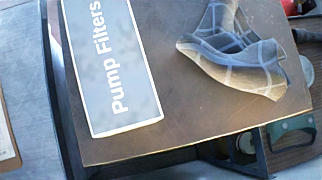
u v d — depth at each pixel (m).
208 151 1.378
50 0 1.467
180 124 0.350
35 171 0.505
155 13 0.370
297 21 0.759
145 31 0.364
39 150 0.513
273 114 0.365
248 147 0.863
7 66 0.532
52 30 1.440
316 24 0.767
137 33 0.274
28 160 0.507
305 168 0.649
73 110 0.338
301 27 0.757
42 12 0.575
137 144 0.340
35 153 0.511
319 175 0.547
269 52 0.309
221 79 0.329
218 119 0.356
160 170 1.339
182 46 0.334
